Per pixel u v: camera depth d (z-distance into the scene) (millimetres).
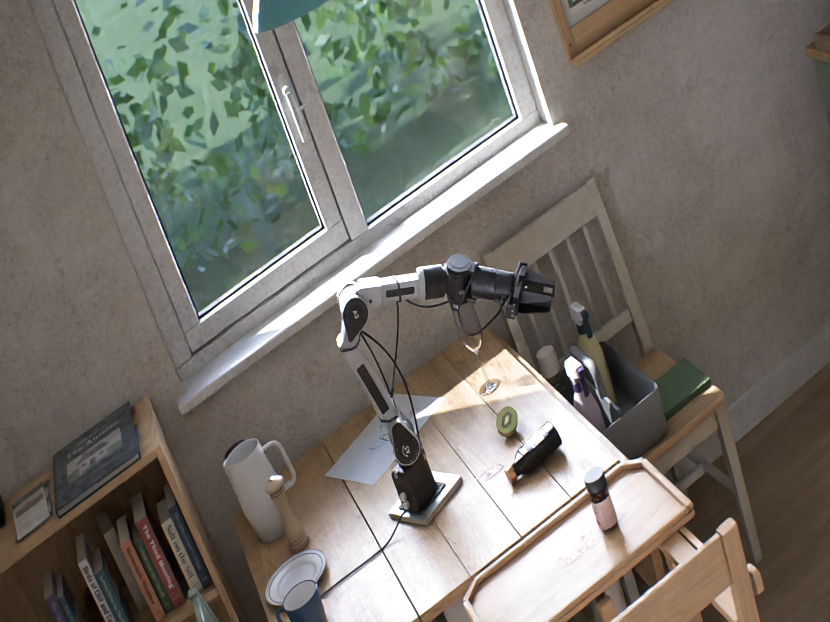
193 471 3391
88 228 3172
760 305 3877
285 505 3041
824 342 3973
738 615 2163
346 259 3503
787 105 3769
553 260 3541
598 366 3446
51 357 3204
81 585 3316
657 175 3667
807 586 3281
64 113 3094
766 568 3422
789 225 3855
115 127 3239
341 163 3445
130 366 3279
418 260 3480
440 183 3548
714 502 3764
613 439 3214
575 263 3559
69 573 3298
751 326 3881
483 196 3453
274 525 3150
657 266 3727
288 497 3303
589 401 3229
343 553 2965
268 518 3137
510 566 2617
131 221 3290
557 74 3503
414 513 2922
